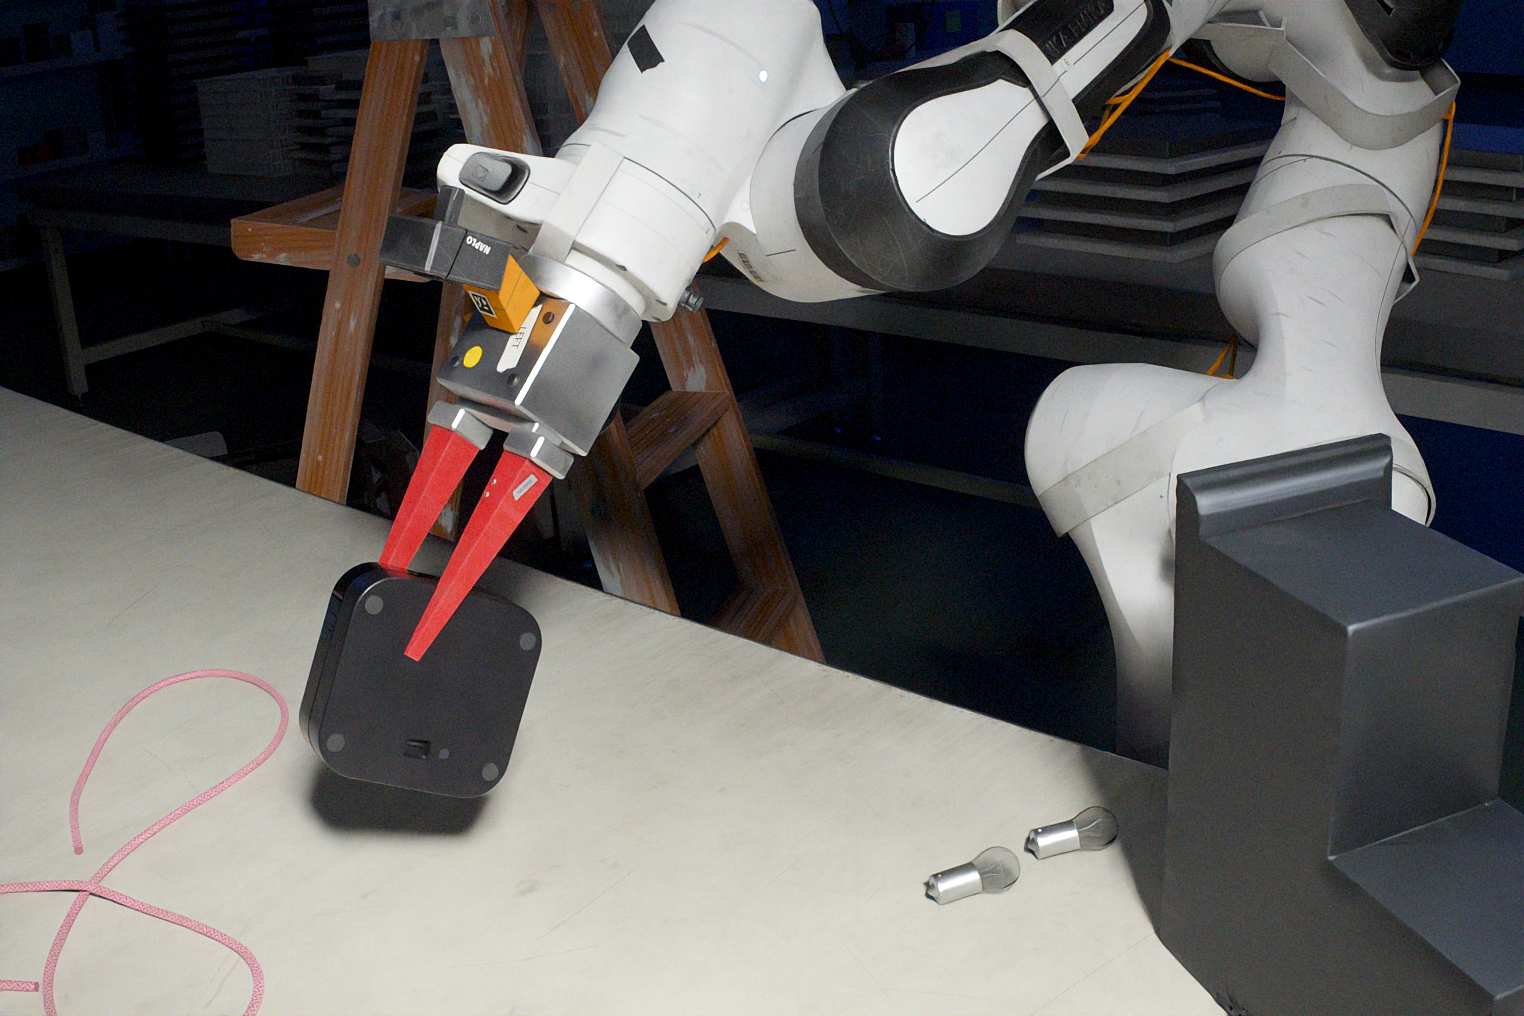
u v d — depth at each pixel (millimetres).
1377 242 859
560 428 701
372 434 2608
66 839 823
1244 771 589
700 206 715
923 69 682
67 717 971
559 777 870
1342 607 523
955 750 870
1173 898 664
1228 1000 624
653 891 756
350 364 1834
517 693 715
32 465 1533
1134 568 884
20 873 789
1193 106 4778
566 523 3035
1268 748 570
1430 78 907
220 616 1121
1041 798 813
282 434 2553
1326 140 879
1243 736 586
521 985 687
